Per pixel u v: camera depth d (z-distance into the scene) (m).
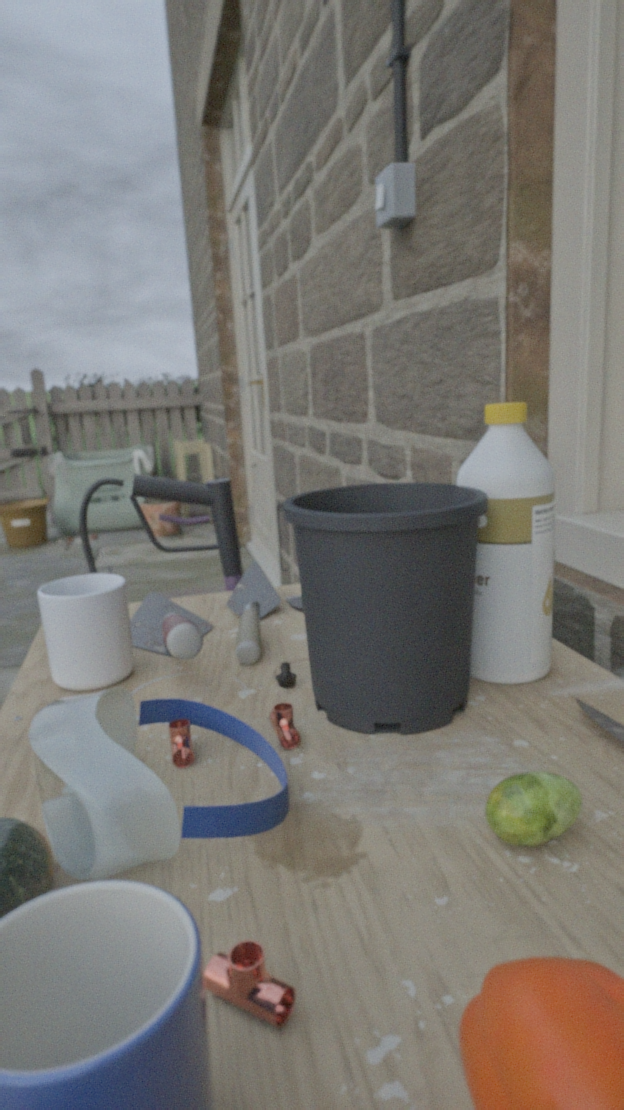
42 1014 0.259
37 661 0.758
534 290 0.878
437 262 1.053
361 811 0.459
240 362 4.384
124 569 4.255
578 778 0.482
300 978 0.332
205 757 0.538
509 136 0.834
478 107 0.890
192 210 5.230
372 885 0.391
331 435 1.795
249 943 0.322
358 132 1.355
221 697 0.642
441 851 0.416
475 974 0.329
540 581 0.614
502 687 0.629
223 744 0.556
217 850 0.428
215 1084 0.284
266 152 2.251
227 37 3.114
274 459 2.715
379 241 1.297
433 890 0.384
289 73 1.830
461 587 0.541
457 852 0.414
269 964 0.341
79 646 0.655
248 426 4.397
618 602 0.721
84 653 0.657
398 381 1.271
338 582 0.529
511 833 0.400
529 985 0.237
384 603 0.521
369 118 1.287
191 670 0.709
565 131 0.818
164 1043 0.205
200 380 6.265
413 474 1.248
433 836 0.430
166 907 0.252
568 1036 0.214
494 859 0.406
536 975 0.240
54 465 5.275
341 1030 0.304
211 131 4.114
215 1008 0.319
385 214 1.129
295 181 1.893
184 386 6.087
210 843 0.435
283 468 2.539
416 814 0.452
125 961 0.267
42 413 5.806
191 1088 0.219
